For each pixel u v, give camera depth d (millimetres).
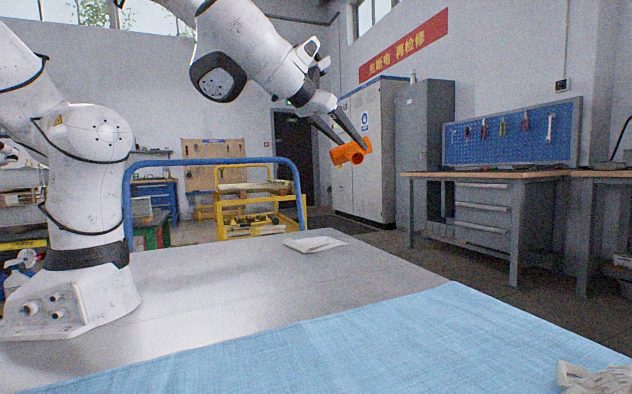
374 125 3702
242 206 5488
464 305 506
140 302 573
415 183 3303
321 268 727
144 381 354
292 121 6088
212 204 5461
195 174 5267
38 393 343
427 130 3077
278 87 482
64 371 381
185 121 5165
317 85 544
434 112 3088
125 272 547
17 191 1691
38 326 480
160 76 4960
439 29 3297
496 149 2498
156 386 345
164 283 673
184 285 656
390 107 3590
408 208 2872
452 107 3174
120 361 397
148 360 394
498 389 319
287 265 761
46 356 415
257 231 1990
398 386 329
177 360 391
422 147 3151
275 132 5978
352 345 408
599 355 358
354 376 347
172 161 1113
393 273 673
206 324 484
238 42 425
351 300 547
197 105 5215
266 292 599
